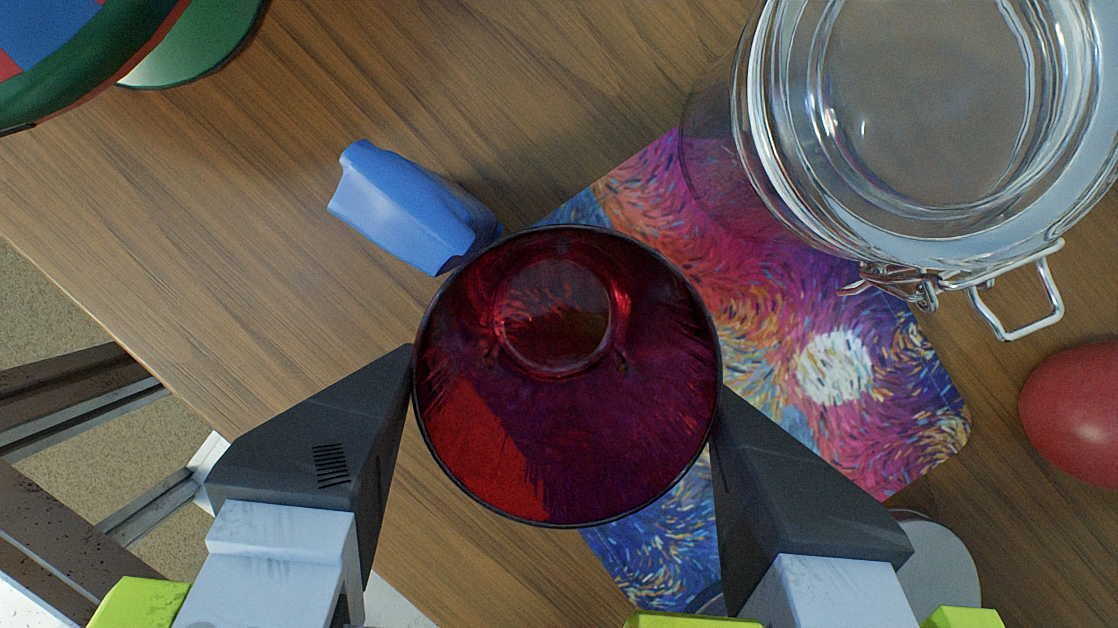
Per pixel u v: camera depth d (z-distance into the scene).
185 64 0.246
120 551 0.300
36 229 0.258
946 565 0.270
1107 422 0.228
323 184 0.259
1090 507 0.288
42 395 0.344
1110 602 0.295
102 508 1.018
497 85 0.256
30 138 0.253
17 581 0.251
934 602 0.267
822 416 0.275
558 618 0.288
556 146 0.260
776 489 0.122
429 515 0.279
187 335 0.266
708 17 0.255
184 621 0.090
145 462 1.009
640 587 0.284
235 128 0.255
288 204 0.260
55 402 0.347
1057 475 0.285
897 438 0.278
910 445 0.278
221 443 0.856
